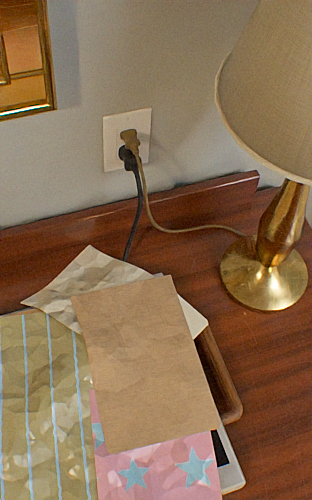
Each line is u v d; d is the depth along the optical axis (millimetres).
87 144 907
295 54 577
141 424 842
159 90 866
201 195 1034
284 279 991
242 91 647
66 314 916
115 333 898
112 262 1008
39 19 670
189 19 783
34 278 999
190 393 871
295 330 976
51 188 960
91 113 859
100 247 1037
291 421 898
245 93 643
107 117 870
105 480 801
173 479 808
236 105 659
